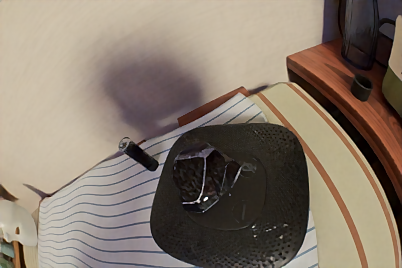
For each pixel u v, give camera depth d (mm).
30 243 168
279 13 181
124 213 175
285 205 84
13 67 99
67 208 222
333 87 171
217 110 215
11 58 87
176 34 182
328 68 193
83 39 140
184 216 105
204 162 90
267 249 72
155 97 247
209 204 101
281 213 82
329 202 100
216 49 214
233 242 84
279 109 179
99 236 164
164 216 111
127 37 164
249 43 217
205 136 144
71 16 109
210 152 90
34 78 136
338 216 88
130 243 146
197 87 257
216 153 91
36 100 160
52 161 264
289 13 182
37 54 116
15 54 89
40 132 202
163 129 305
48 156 249
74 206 217
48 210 246
